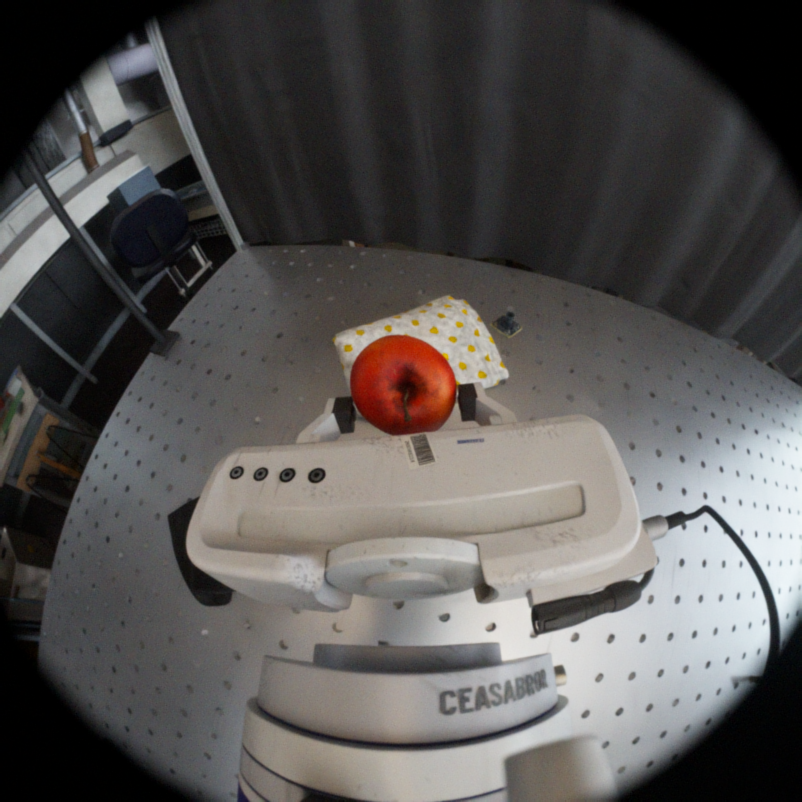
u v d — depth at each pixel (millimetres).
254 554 84
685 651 164
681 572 222
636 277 412
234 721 174
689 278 357
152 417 400
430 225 500
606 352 396
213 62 226
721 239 259
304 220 564
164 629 231
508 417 143
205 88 283
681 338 402
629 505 85
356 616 254
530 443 118
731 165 159
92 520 304
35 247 846
